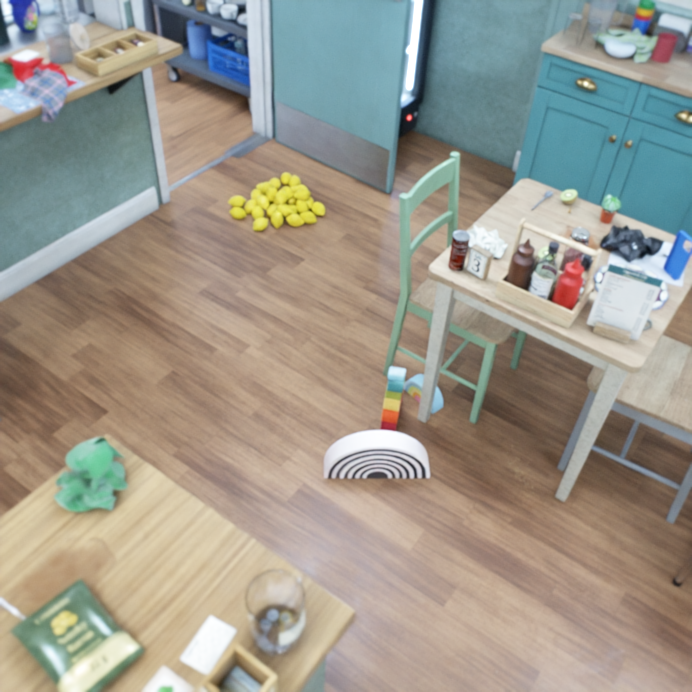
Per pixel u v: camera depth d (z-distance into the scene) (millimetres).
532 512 2546
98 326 3082
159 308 3182
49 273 3307
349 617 1289
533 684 2128
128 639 1222
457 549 2427
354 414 2816
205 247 3504
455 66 4017
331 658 2150
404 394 2904
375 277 3413
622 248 2347
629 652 2211
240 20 4137
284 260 3466
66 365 2915
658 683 2150
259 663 1154
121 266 3369
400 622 2239
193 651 1231
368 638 2198
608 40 3162
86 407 2769
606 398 2189
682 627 2277
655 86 3034
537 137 3477
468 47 3909
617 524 2530
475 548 2434
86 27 3059
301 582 1330
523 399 2920
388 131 3675
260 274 3383
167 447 2657
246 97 4613
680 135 3084
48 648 1183
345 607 1301
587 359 2167
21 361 2917
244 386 2888
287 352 3034
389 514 2508
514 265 2112
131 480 1465
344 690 2087
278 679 1207
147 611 1276
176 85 4677
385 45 3408
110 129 3254
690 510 2587
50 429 2686
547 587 2348
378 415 2819
